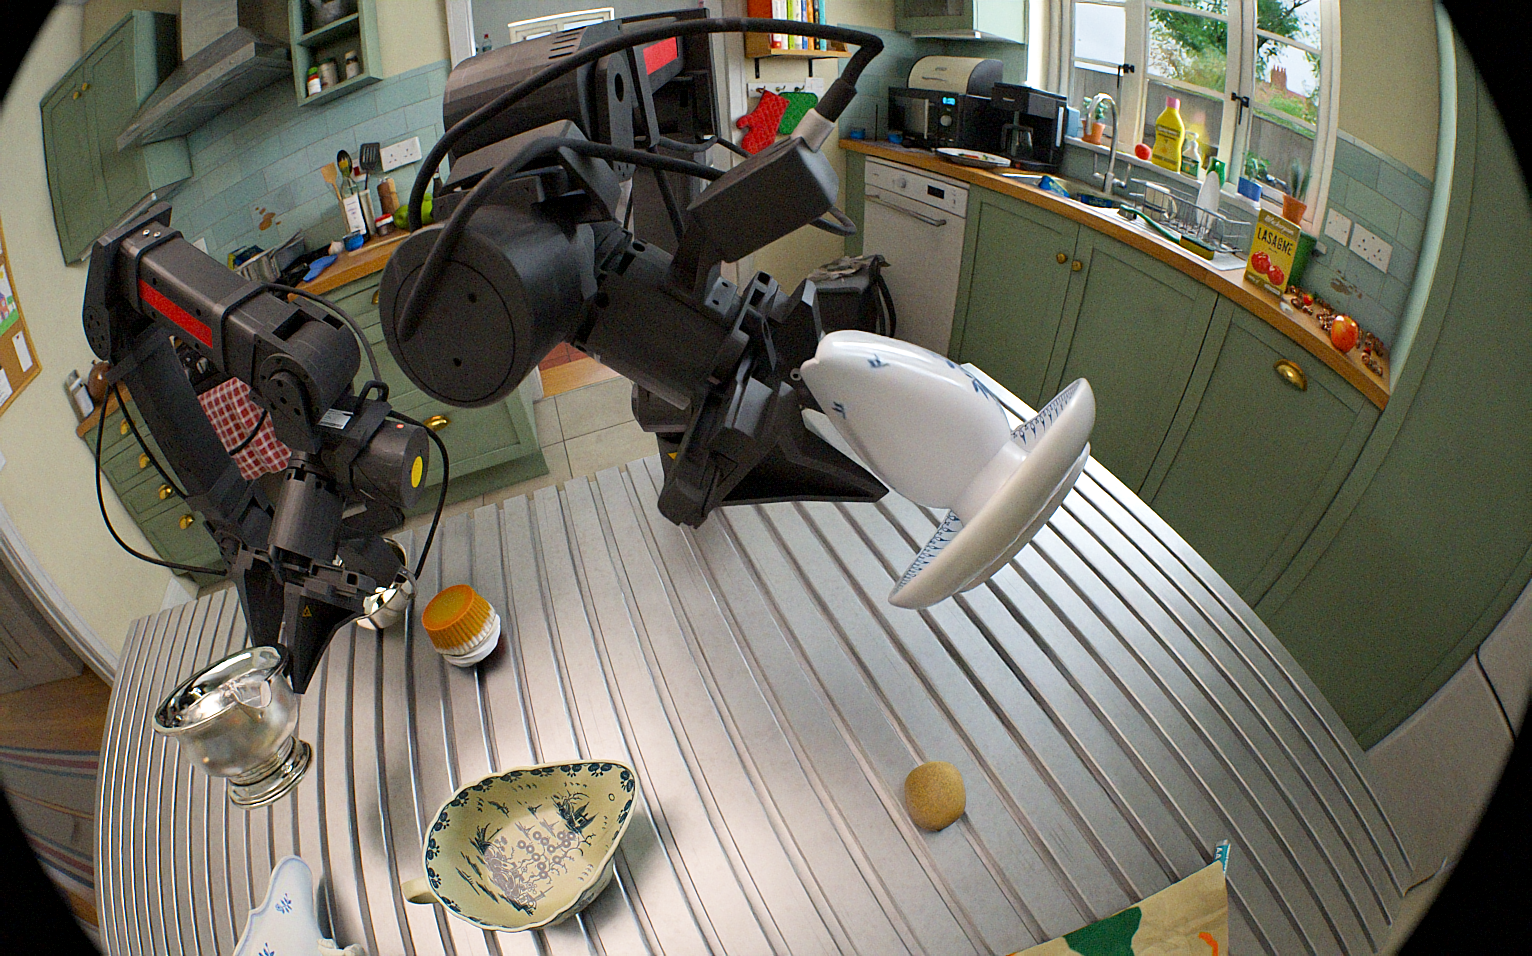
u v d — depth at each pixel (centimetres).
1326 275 76.3
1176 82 108.0
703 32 13.1
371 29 95.9
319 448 27.8
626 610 43.6
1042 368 145.7
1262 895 13.5
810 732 34.5
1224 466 91.7
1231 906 14.5
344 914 18.6
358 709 33.6
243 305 22.7
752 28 13.0
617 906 24.1
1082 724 31.5
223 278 22.0
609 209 17.7
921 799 26.3
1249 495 85.2
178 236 19.5
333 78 100.3
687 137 36.5
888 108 189.4
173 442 25.1
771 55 154.1
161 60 48.8
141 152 56.8
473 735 33.5
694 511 17.7
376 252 109.8
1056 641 37.9
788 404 19.3
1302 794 18.4
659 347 20.5
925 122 168.9
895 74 188.1
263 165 107.1
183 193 90.4
